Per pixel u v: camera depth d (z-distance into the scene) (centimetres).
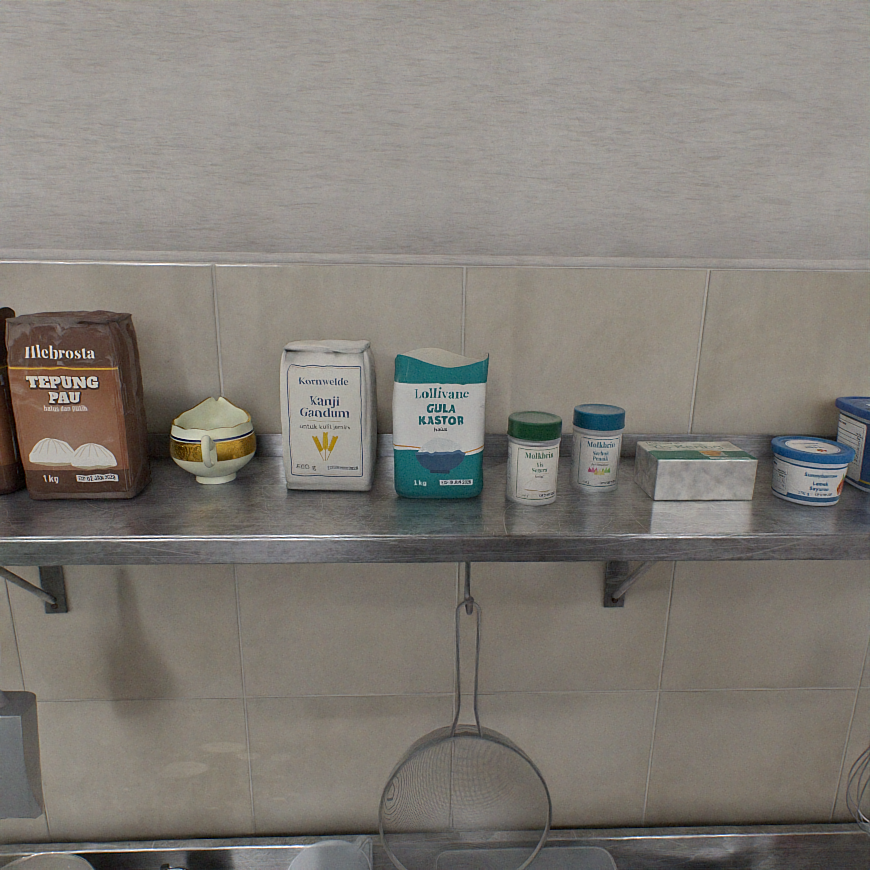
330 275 80.5
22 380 66.2
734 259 82.6
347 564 90.8
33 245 78.7
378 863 100.5
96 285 79.7
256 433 85.3
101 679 93.9
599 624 94.9
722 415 87.3
